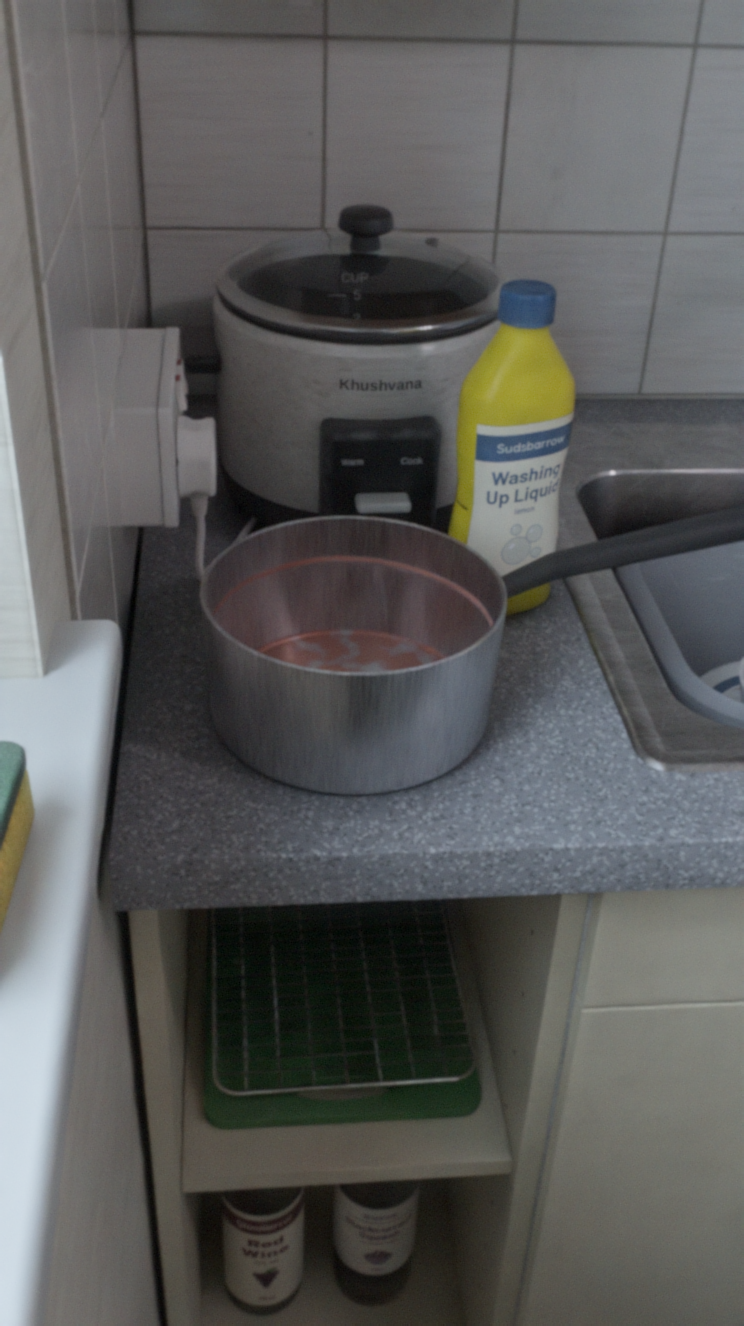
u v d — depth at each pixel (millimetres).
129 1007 892
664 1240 1032
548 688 850
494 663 764
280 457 951
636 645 892
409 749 737
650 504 1133
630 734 810
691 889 811
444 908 1212
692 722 821
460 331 924
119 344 878
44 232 548
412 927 1190
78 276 658
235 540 987
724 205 1158
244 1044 1056
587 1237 1020
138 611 909
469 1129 1028
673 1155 968
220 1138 1014
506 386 820
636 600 1003
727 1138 962
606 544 798
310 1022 1096
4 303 476
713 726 819
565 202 1144
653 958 844
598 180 1136
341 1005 1090
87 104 718
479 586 813
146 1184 997
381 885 730
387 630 883
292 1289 1251
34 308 545
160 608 914
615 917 819
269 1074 1051
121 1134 821
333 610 877
